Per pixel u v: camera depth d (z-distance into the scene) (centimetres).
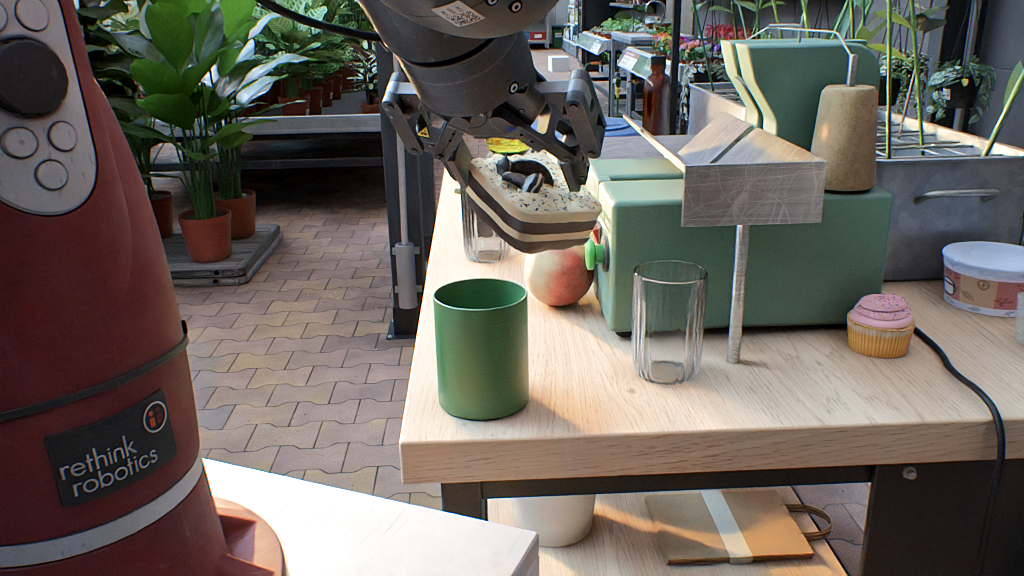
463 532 54.4
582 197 60.0
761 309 85.4
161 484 42.5
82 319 38.5
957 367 78.3
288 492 59.1
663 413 70.9
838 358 80.7
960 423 69.0
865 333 80.2
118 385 39.7
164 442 42.4
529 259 93.3
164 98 345.4
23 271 36.8
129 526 41.3
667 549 149.5
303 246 440.1
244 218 422.3
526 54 49.5
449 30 30.4
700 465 69.1
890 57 93.2
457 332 67.9
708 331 87.6
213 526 47.5
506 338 68.4
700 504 162.4
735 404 72.2
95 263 38.8
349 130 492.9
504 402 70.1
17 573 39.3
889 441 69.2
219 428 255.6
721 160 89.9
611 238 82.6
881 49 106.3
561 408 72.1
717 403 72.4
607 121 331.4
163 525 42.9
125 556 41.4
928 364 79.0
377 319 339.0
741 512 159.7
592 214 59.3
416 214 306.7
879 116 132.8
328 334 324.9
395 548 52.9
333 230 468.9
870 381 75.9
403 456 67.5
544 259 91.6
